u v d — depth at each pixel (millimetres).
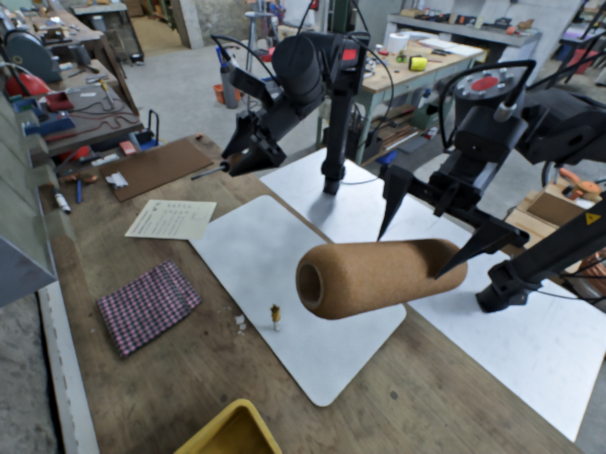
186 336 504
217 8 5012
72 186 815
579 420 473
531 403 491
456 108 282
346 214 841
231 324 521
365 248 243
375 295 228
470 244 258
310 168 1015
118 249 647
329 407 428
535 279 503
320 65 390
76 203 761
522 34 2801
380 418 418
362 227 802
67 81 1459
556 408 486
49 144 836
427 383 453
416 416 420
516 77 247
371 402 433
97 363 468
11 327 398
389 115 2730
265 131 424
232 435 398
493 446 395
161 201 769
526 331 586
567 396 499
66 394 393
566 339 574
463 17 3108
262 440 394
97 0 3807
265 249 648
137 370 461
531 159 287
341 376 457
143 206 755
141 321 518
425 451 390
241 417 414
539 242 489
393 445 395
